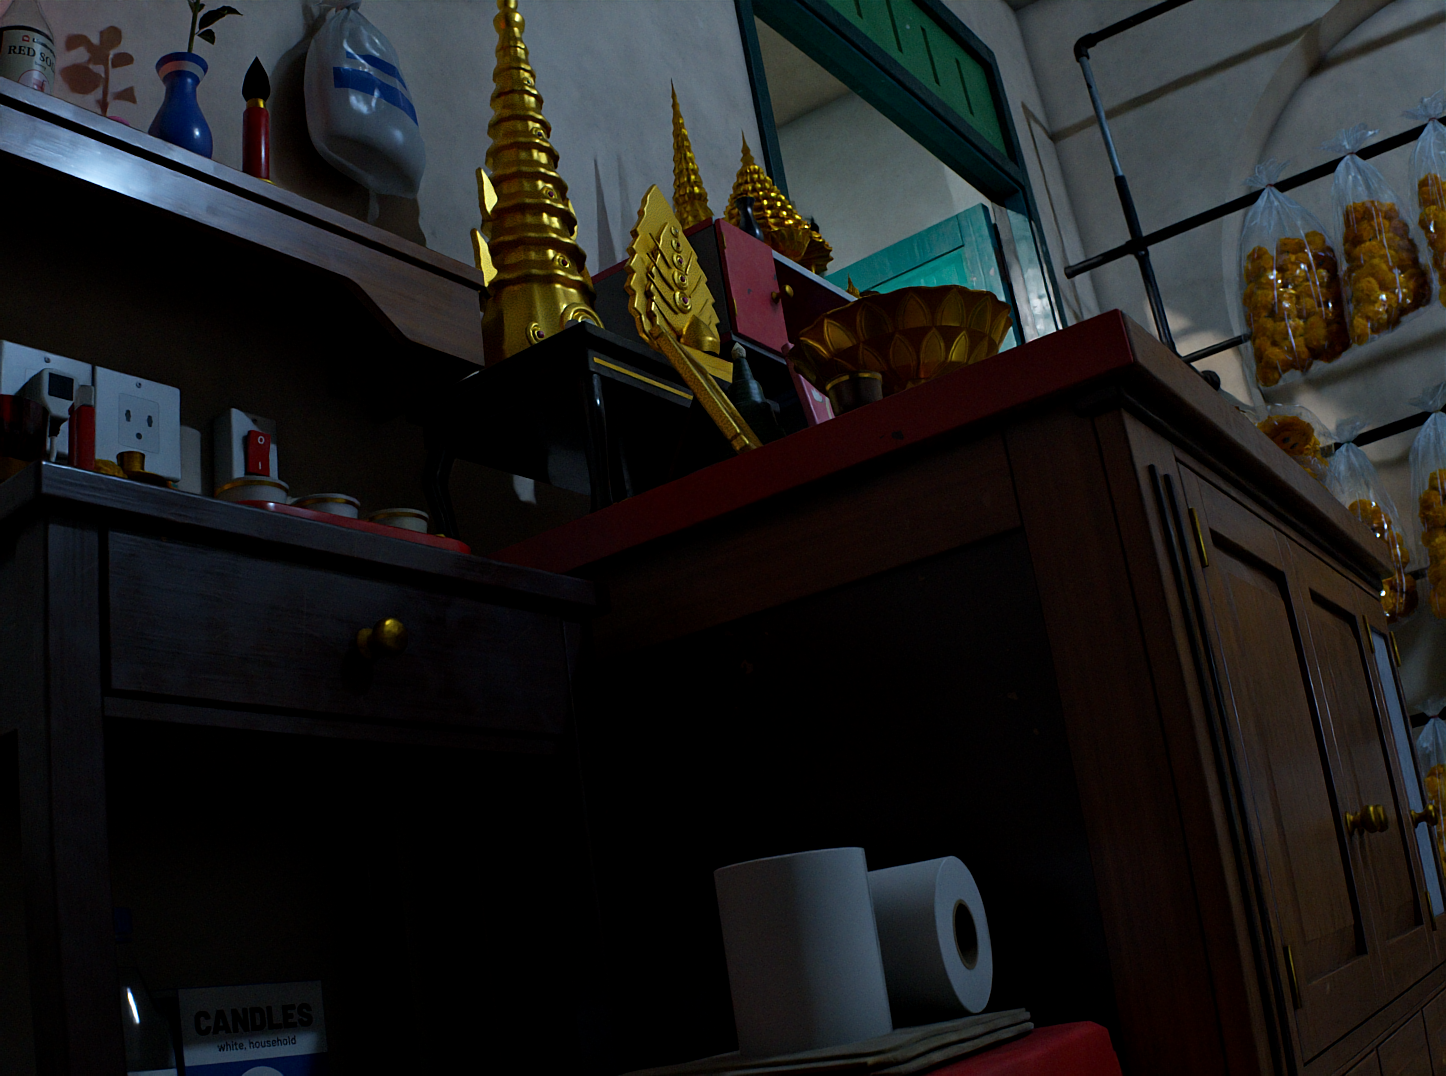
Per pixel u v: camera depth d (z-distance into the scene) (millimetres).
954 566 997
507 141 1433
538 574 1037
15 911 932
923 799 982
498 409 1273
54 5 1178
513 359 1255
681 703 1117
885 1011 716
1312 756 1134
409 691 913
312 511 904
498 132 1455
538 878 1174
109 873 700
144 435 1108
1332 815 1168
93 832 699
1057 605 940
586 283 1399
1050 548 949
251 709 814
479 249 1375
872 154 4115
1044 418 967
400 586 934
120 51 1231
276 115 1383
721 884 736
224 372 1240
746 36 2326
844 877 722
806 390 1477
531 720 1000
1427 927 1396
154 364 1177
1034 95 3769
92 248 1152
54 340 1097
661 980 1085
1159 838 872
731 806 1074
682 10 2188
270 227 1136
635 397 1283
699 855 1083
